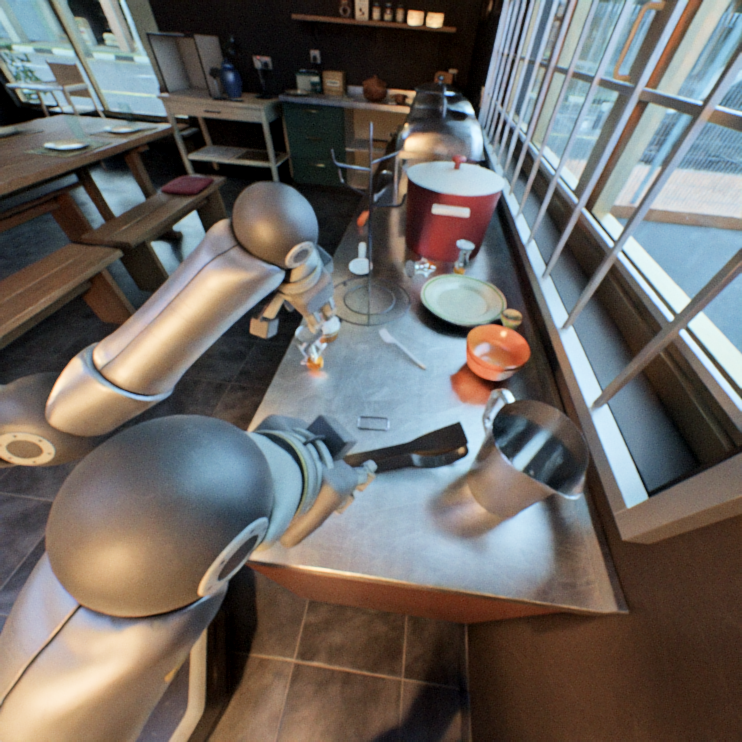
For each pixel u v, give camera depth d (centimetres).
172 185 227.4
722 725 26.0
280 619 101.6
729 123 30.9
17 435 27.4
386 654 97.4
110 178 354.4
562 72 73.7
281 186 25.6
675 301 48.3
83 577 9.1
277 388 59.2
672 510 29.5
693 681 28.7
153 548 9.3
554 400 57.4
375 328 72.8
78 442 30.4
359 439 52.9
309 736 85.3
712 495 26.1
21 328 141.4
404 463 49.8
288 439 19.0
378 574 39.9
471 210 83.8
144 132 217.7
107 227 184.8
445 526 44.3
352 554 41.3
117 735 11.7
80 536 9.1
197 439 11.3
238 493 11.2
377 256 95.9
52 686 10.0
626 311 55.4
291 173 388.3
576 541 44.0
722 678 26.4
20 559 108.5
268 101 313.0
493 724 68.7
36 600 11.0
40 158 169.8
